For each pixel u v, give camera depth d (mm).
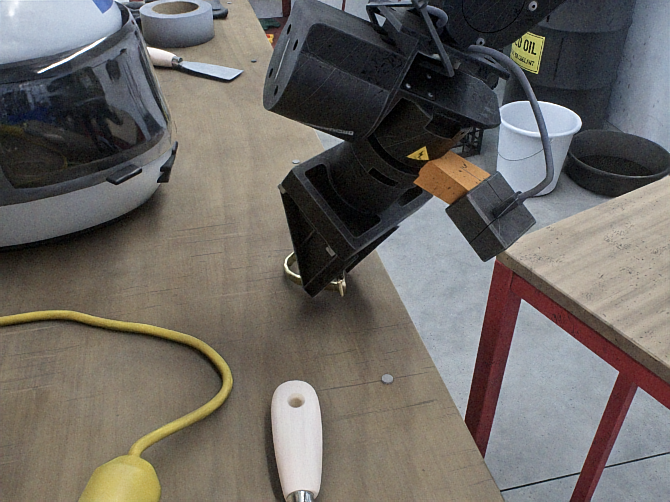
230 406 439
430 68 373
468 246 2144
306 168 443
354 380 459
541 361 1716
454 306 1896
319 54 344
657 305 555
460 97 387
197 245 592
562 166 2600
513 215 400
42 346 485
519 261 607
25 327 502
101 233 608
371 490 387
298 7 368
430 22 344
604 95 2683
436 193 411
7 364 470
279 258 577
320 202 435
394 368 468
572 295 566
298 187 439
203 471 397
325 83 352
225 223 622
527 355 1734
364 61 351
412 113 378
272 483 391
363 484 390
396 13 367
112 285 545
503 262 626
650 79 2652
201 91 891
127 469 328
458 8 350
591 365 1705
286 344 488
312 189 437
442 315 1864
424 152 395
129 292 537
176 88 899
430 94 373
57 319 510
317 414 410
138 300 529
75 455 406
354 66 351
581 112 2678
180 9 1094
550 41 2544
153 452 408
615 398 1001
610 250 621
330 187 449
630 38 2734
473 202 387
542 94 2667
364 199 441
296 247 501
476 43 363
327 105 359
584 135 2613
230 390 442
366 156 413
